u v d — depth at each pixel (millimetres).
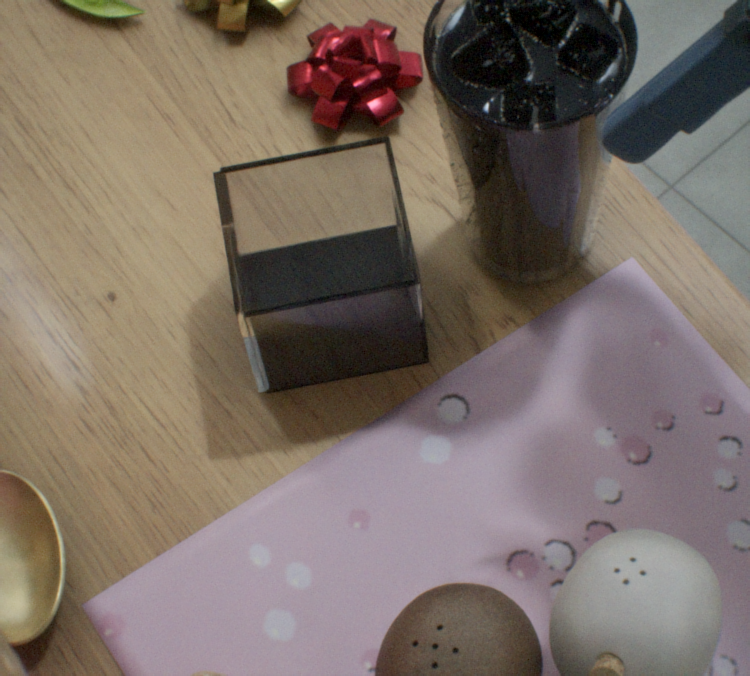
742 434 839
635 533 772
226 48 962
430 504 836
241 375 873
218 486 848
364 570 823
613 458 839
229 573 827
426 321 879
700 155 1972
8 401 876
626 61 772
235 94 948
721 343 863
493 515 831
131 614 822
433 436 851
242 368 875
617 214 899
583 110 763
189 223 914
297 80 932
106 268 906
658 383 855
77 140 942
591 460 840
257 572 827
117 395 873
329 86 918
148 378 876
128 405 870
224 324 886
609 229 895
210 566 830
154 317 891
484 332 874
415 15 963
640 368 859
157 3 979
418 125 931
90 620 822
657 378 856
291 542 832
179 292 896
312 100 943
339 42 921
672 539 772
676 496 828
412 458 847
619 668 734
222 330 885
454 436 850
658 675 740
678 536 820
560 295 880
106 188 927
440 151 923
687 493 829
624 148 688
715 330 866
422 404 859
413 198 911
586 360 863
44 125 948
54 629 822
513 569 818
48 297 901
